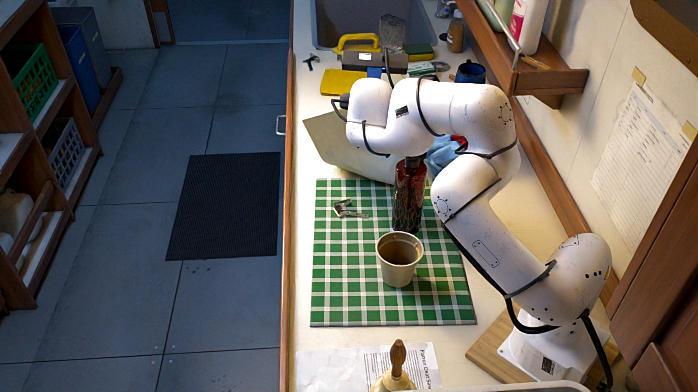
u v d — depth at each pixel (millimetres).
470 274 1132
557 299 726
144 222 2527
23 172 2321
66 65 2543
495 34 1316
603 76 1061
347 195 1310
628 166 986
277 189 2701
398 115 863
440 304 1071
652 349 453
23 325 2101
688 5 871
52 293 2217
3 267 1987
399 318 1044
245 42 3898
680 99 840
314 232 1215
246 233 2469
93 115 3070
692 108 814
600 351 814
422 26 2095
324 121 1210
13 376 1941
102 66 3279
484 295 1091
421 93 838
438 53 1863
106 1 3475
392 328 1032
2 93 2070
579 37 1149
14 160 2048
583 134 1150
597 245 790
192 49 3816
